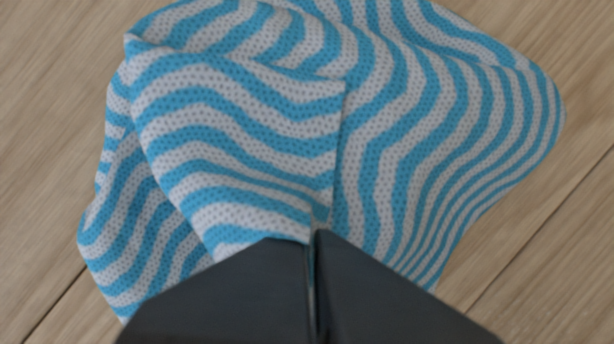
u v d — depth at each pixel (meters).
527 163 0.167
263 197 0.107
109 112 0.170
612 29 0.188
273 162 0.126
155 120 0.119
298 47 0.128
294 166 0.127
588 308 0.201
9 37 0.171
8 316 0.182
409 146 0.132
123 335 0.054
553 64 0.188
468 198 0.163
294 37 0.129
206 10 0.130
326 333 0.071
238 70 0.118
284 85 0.123
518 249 0.196
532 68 0.163
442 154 0.138
